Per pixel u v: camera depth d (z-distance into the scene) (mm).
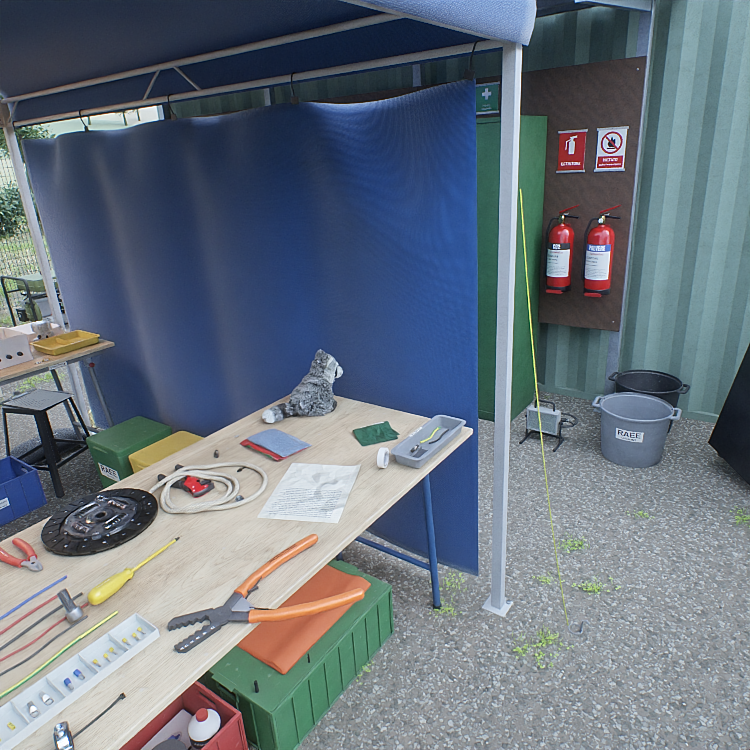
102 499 1570
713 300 3313
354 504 1516
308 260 2231
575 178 3380
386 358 2116
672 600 2194
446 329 1929
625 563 2399
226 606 1176
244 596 1208
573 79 3218
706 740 1682
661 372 3536
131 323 3165
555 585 2304
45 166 3129
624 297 3479
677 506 2745
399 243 1896
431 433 1857
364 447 1806
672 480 2953
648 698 1818
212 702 1825
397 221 1887
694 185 3195
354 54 1870
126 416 3512
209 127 2320
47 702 1002
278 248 2267
